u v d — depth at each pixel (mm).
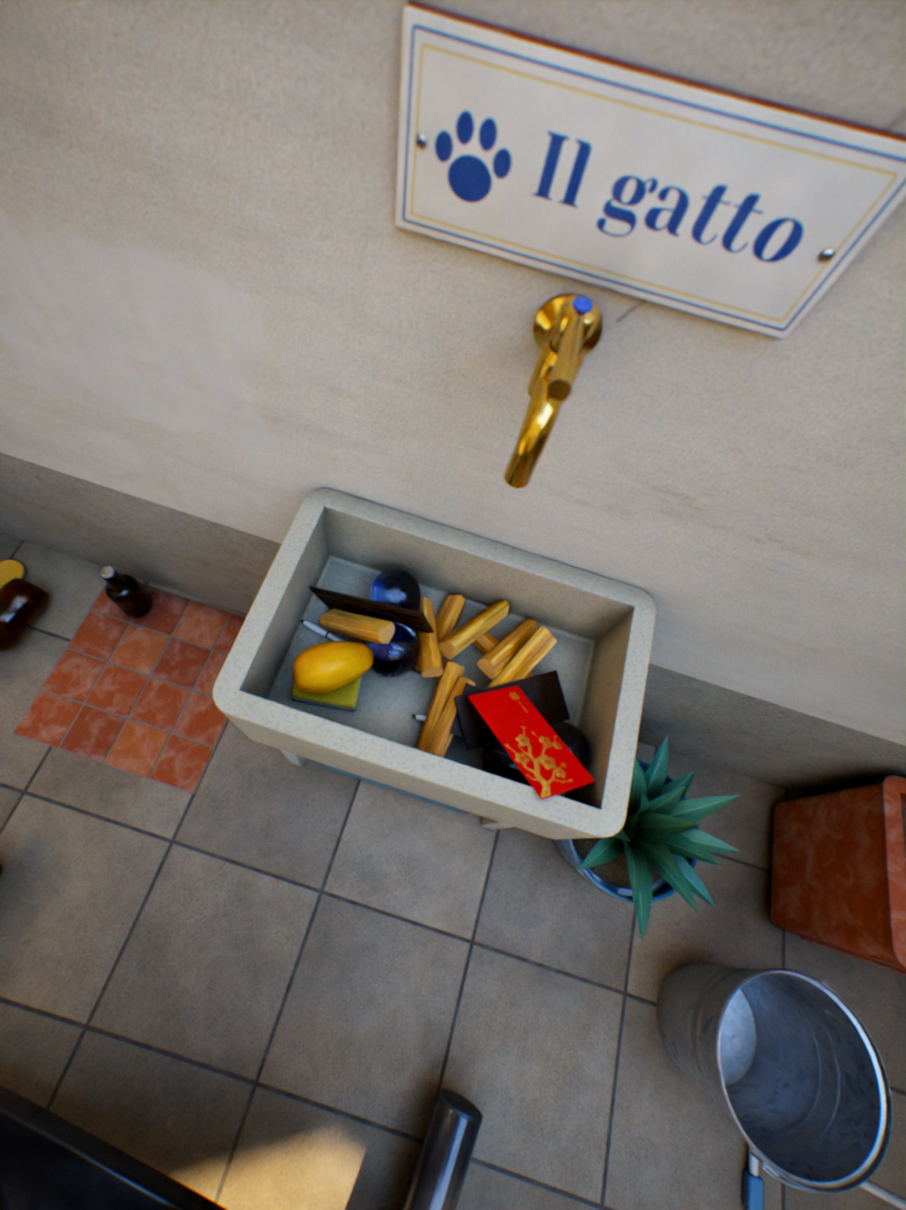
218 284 501
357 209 406
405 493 702
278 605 667
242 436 696
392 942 1092
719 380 442
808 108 296
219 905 1082
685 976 1070
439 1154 885
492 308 444
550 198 356
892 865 921
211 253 475
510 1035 1055
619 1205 980
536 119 323
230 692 618
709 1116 1044
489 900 1141
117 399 704
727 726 1069
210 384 626
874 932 918
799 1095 974
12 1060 961
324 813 1170
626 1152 1009
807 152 304
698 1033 935
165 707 1215
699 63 293
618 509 612
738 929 1175
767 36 279
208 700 1232
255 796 1167
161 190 439
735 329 404
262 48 341
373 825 1172
